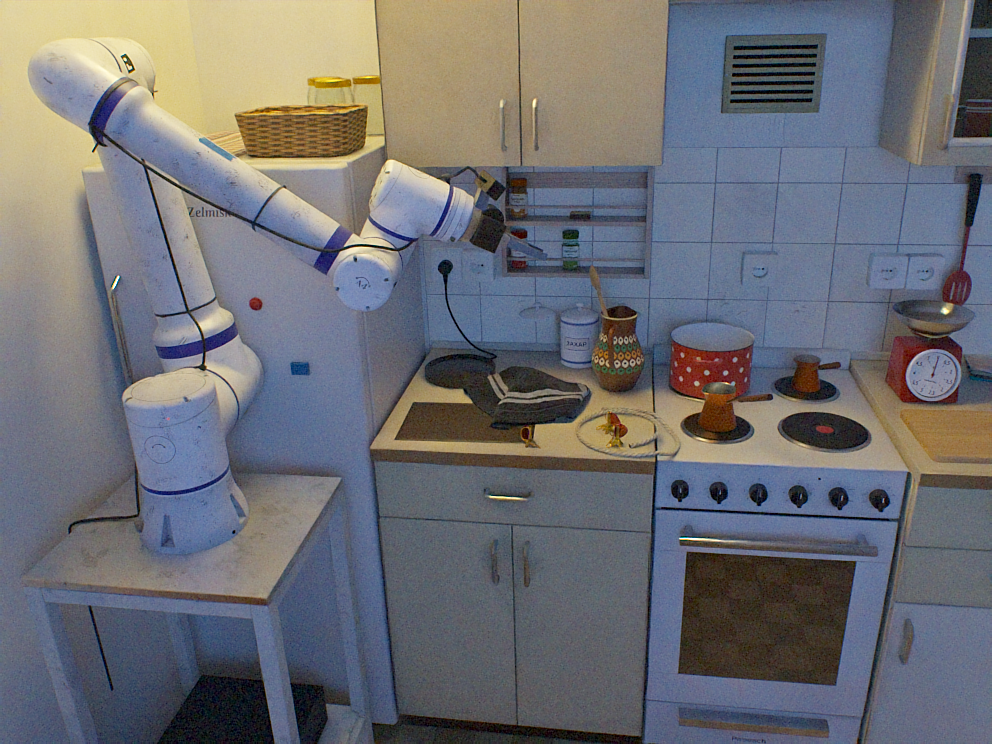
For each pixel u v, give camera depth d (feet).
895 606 5.752
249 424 6.013
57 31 5.303
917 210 6.591
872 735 6.198
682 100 6.565
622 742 6.883
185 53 6.847
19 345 5.068
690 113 6.593
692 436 5.980
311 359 5.737
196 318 5.187
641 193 6.867
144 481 4.855
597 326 7.014
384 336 6.250
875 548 5.519
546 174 6.895
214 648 6.898
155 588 4.596
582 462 5.637
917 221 6.622
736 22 6.296
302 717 5.883
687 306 7.169
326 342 5.670
